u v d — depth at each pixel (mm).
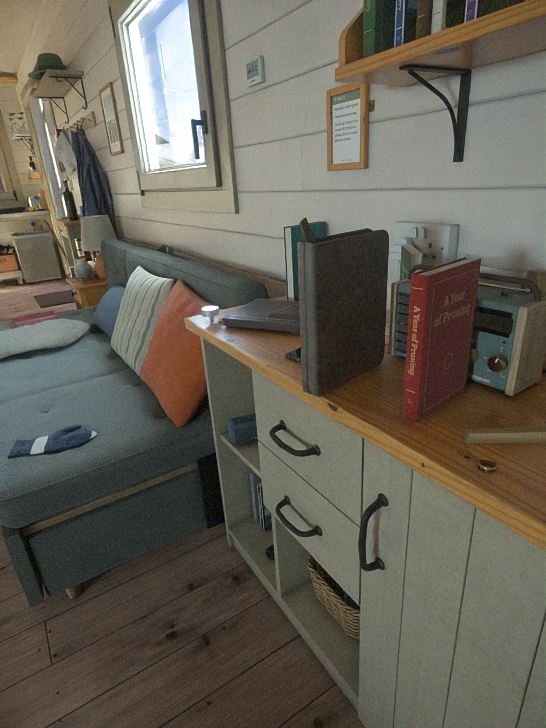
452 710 653
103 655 1171
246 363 913
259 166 1435
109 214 3160
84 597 1341
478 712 605
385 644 765
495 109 771
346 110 1048
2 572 1449
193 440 1366
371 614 778
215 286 1434
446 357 626
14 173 5917
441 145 875
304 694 1052
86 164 2964
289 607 1167
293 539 1151
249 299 1325
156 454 1309
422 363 586
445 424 612
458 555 559
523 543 472
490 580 525
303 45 1124
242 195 1573
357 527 743
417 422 621
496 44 627
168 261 1836
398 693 771
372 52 774
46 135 4994
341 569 828
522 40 615
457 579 572
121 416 1459
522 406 643
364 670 855
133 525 1355
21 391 1678
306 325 670
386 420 631
